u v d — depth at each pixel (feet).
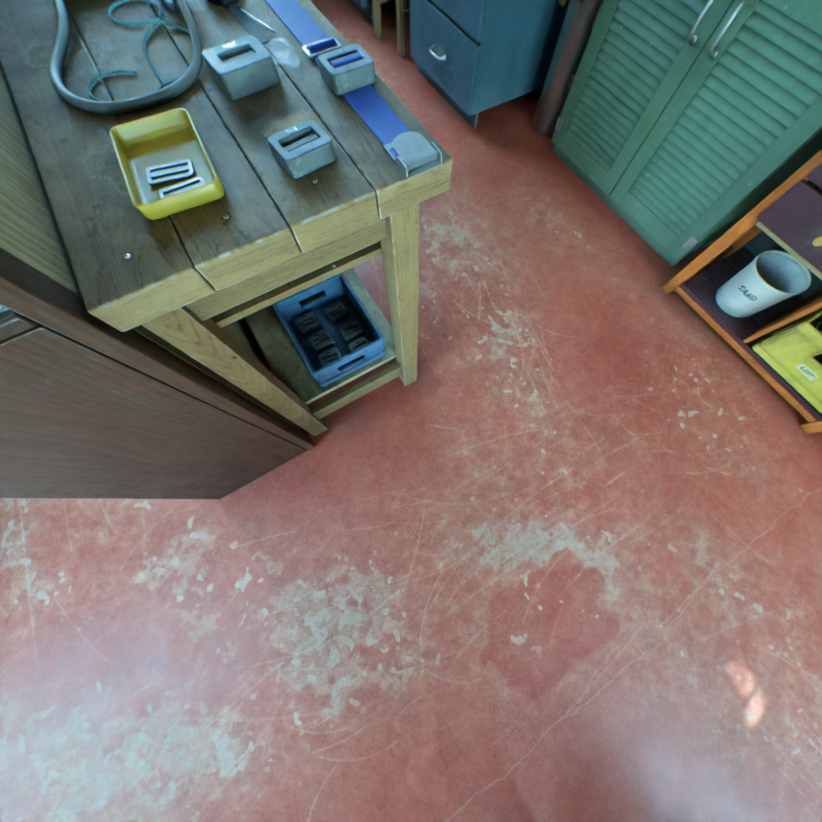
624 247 4.689
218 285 1.297
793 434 3.834
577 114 4.519
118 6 1.700
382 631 3.131
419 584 3.264
